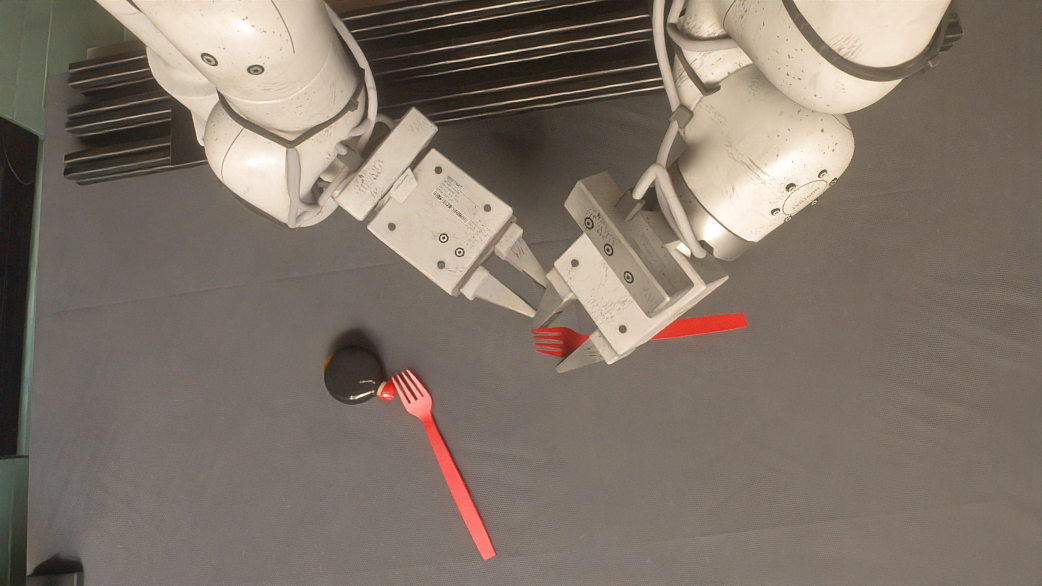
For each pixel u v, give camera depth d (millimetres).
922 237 596
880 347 579
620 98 653
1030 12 631
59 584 598
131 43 736
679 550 561
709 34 334
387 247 647
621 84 626
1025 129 607
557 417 596
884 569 541
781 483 564
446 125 666
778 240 609
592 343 464
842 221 606
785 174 335
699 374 591
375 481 600
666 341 600
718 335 596
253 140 382
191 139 655
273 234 663
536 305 620
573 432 591
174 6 265
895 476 555
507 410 602
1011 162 602
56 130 718
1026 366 563
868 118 625
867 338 582
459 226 493
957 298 581
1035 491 541
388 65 656
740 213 357
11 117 1047
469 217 493
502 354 613
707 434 579
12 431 983
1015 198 594
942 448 556
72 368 655
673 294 330
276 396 627
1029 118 608
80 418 643
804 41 264
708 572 555
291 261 655
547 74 636
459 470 595
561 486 582
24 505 989
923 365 572
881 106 626
